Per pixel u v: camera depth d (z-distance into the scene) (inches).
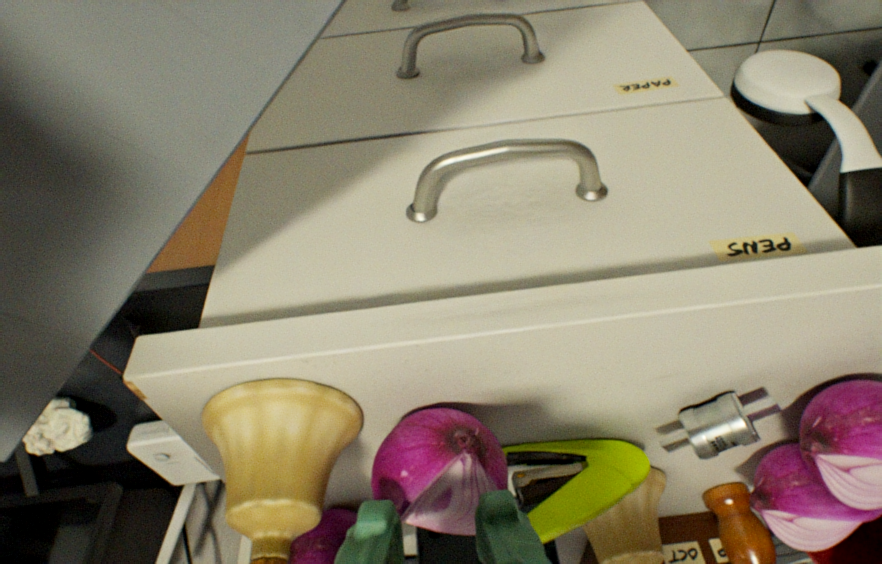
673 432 13.79
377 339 9.98
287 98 18.38
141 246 8.99
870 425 10.87
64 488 25.42
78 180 7.94
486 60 19.11
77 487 25.39
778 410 11.79
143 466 29.20
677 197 13.59
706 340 10.75
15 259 8.94
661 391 12.13
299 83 19.02
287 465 9.89
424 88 18.13
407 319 10.24
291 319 10.45
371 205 14.27
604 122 16.02
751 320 10.38
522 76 18.17
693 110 16.09
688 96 16.61
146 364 10.00
